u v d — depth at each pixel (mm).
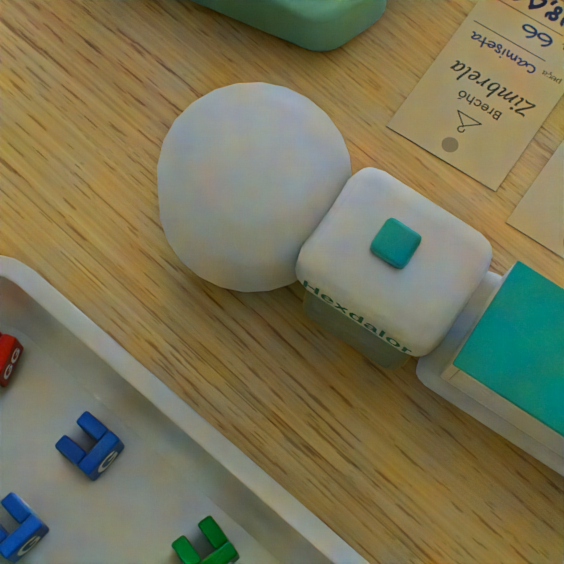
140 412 387
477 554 376
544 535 377
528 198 415
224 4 432
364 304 348
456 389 366
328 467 386
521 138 423
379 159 422
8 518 380
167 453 385
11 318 402
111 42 440
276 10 419
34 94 434
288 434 390
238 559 374
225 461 371
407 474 385
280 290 407
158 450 386
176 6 445
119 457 386
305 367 397
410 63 435
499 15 439
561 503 381
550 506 380
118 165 424
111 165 424
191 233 357
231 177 350
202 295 407
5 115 431
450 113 427
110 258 412
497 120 425
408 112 427
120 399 390
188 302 406
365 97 430
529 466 385
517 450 387
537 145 422
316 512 381
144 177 422
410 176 420
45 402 392
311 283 354
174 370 398
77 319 388
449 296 349
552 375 347
